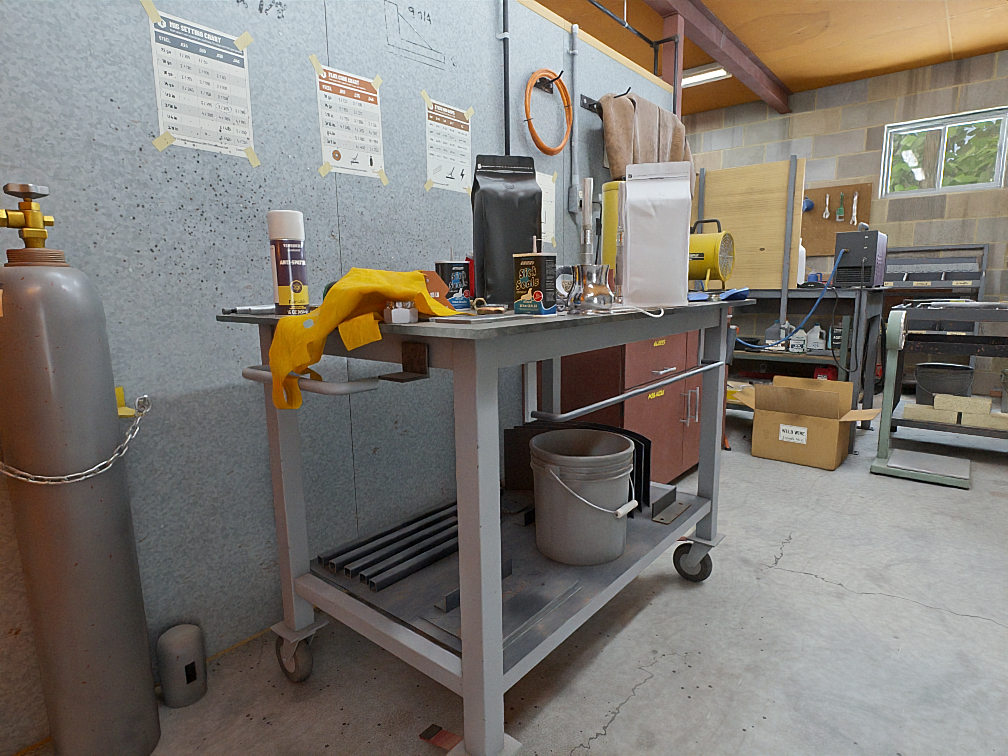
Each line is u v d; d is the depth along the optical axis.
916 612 1.632
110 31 1.177
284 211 1.056
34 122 1.098
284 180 1.498
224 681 1.391
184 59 1.288
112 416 1.075
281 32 1.455
